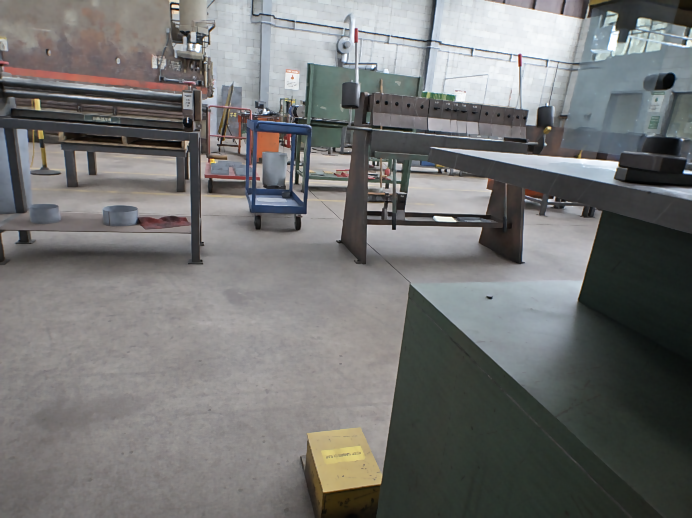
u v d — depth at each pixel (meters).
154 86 8.407
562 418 0.385
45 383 1.543
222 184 5.698
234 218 4.042
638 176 0.368
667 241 0.536
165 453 1.288
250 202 3.736
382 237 3.878
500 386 0.461
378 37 13.947
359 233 3.172
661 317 0.544
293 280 2.698
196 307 2.221
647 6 0.542
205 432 1.385
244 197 5.014
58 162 6.180
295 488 1.211
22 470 1.185
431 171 9.698
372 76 5.463
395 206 3.092
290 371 1.753
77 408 1.436
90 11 7.779
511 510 0.444
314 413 1.521
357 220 3.216
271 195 4.418
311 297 2.474
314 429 1.444
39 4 7.561
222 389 1.602
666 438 0.372
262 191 4.402
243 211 4.344
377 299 2.534
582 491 0.358
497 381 0.465
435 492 0.596
